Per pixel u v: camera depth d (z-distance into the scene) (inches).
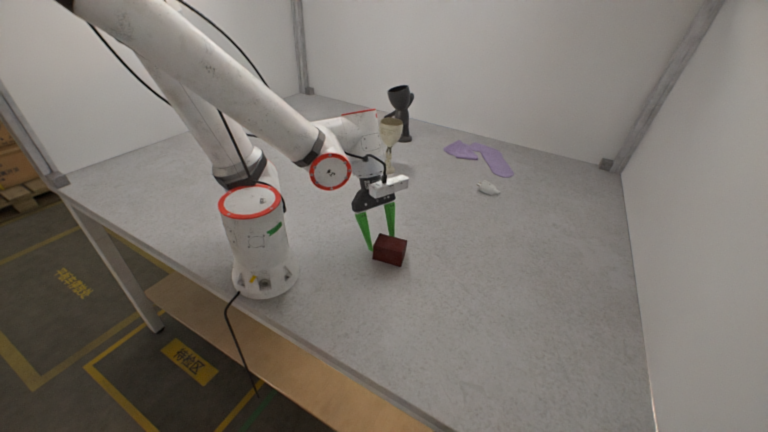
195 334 58.84
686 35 38.68
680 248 25.82
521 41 48.12
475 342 24.94
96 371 52.57
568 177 47.64
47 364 53.02
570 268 32.17
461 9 49.80
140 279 68.12
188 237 32.46
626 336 26.19
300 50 66.30
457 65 54.30
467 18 50.02
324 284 28.65
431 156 50.53
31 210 83.37
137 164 43.27
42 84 35.85
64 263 70.37
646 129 44.97
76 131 39.87
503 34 48.79
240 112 18.94
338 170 23.11
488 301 28.22
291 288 28.07
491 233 35.90
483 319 26.68
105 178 40.11
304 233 34.01
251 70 59.19
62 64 36.72
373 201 29.40
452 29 51.85
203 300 54.04
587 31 43.85
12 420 46.45
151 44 15.71
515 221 37.99
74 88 38.34
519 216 38.86
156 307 62.89
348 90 67.43
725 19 33.71
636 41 41.97
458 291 28.92
